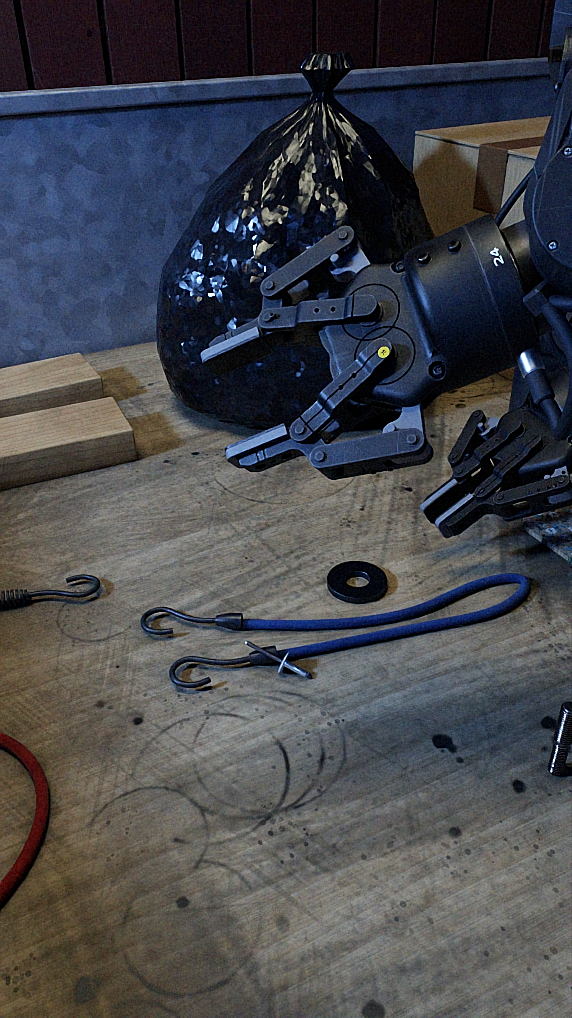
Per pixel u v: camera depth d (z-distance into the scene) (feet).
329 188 2.593
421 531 2.388
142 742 1.740
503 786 1.628
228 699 1.840
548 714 1.785
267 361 2.735
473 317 1.220
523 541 2.335
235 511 2.497
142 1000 1.296
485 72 3.720
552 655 1.941
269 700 1.835
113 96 3.106
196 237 2.718
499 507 2.052
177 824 1.568
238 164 2.808
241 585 2.188
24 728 1.778
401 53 4.587
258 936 1.381
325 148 2.629
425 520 2.436
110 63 3.995
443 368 1.291
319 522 2.437
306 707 1.815
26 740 1.750
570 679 1.873
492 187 3.053
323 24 4.330
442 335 1.237
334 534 2.383
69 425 2.736
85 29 3.871
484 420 2.271
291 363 2.728
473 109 3.817
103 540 2.378
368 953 1.353
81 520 2.470
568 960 1.338
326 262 1.415
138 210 3.387
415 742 1.726
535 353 1.260
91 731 1.768
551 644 1.973
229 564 2.269
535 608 2.087
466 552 2.296
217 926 1.396
